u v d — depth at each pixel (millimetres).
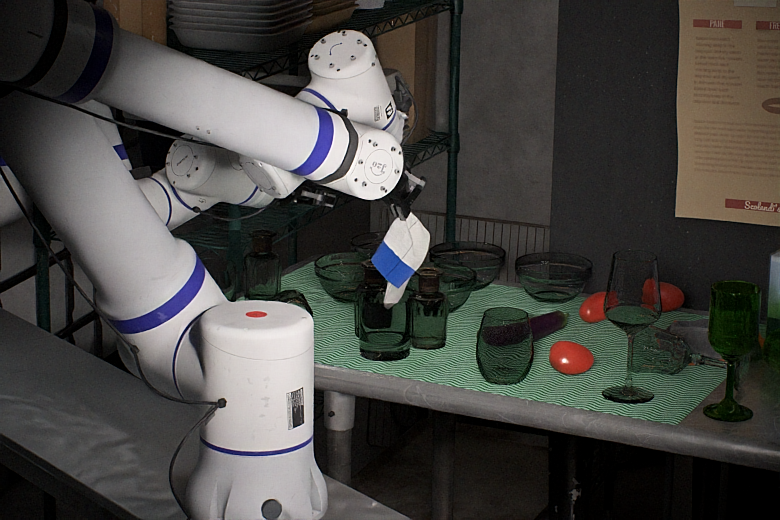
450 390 3180
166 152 4293
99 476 2969
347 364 3277
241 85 2689
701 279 3686
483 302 3624
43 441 3102
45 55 2473
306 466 2813
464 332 3452
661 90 3636
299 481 2796
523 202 5191
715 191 3621
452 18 4935
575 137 3731
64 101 2566
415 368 3264
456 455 4801
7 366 3440
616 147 3700
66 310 5347
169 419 3205
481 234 5257
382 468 4712
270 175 2918
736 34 3544
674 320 3540
